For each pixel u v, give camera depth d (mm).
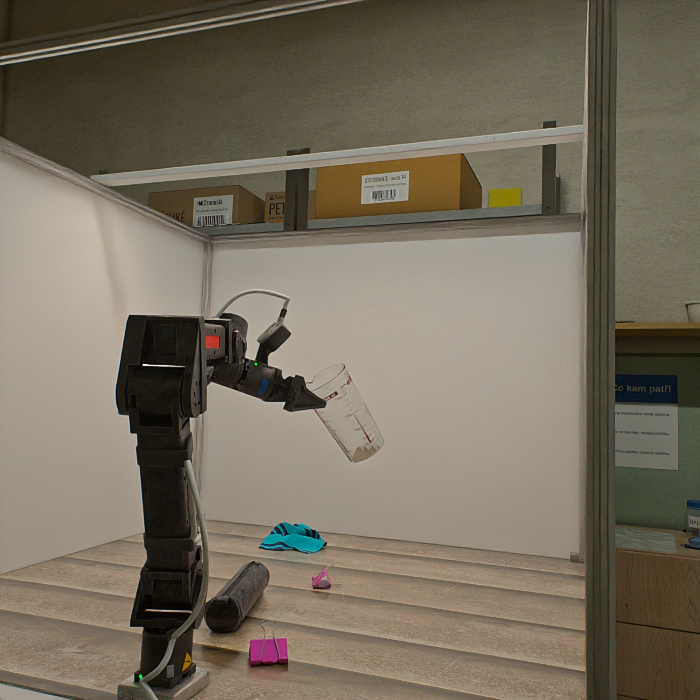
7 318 1279
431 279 1724
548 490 1580
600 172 630
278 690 804
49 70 3052
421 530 1674
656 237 2098
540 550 1574
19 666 854
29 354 1330
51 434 1387
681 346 2046
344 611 1110
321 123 2545
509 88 2304
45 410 1371
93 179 1489
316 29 2589
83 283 1473
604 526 598
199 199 2357
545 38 2277
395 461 1713
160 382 714
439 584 1295
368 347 1766
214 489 1886
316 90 2566
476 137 1197
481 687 833
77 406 1458
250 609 1104
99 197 1521
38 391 1353
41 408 1360
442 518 1659
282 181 2582
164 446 735
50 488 1386
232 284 1926
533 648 974
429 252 1732
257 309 1891
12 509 1294
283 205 2379
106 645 930
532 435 1603
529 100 2276
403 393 1722
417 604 1162
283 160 1328
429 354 1708
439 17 2417
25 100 3087
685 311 2051
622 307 2114
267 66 2652
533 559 1536
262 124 2636
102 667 857
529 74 2284
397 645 964
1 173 1265
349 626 1037
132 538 1613
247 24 2702
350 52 2529
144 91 2854
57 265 1400
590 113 634
